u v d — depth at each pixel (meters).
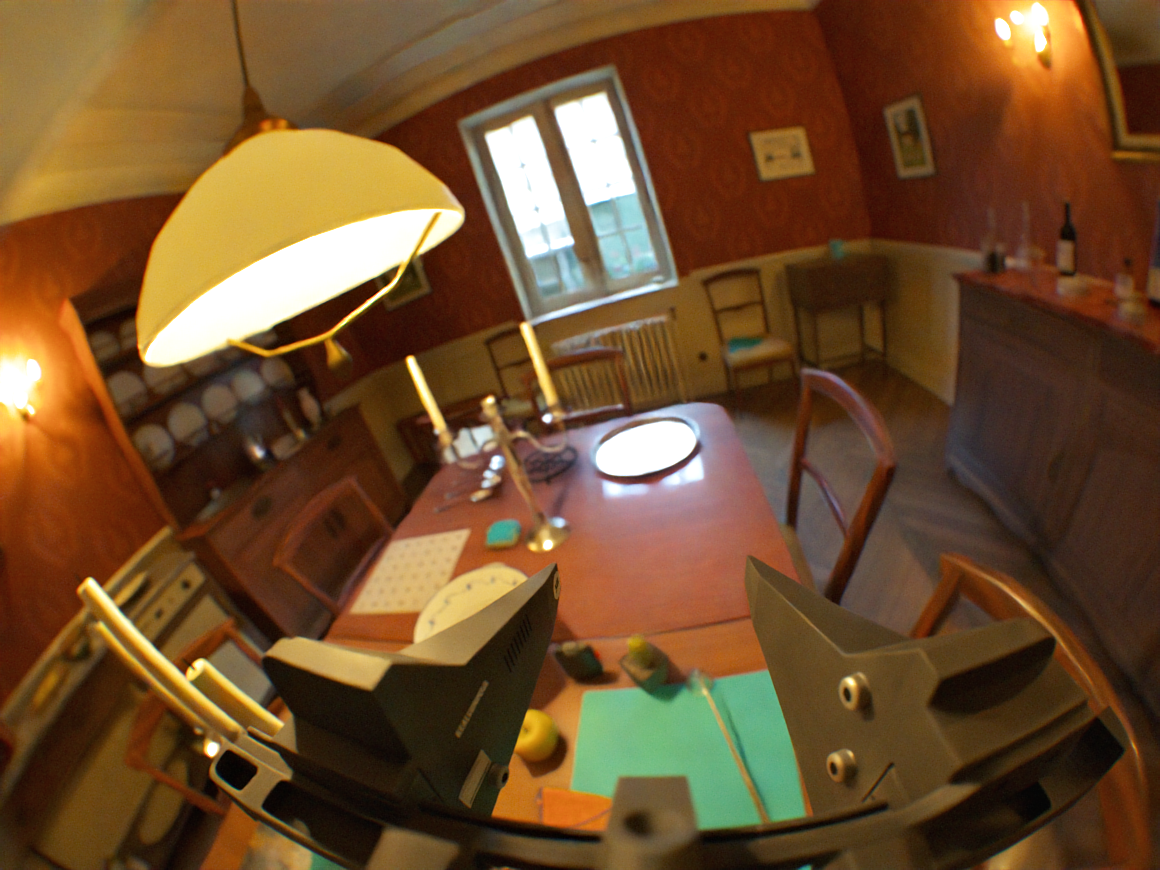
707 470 0.949
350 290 2.948
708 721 0.432
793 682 0.075
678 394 3.121
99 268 0.965
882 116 1.593
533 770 0.429
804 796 0.301
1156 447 0.344
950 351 1.819
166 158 1.155
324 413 2.492
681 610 0.619
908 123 1.393
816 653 0.066
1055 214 0.757
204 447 1.625
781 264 2.565
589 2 1.609
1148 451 0.374
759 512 0.763
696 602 0.624
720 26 1.765
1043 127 0.609
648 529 0.828
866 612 1.125
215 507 1.478
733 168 2.287
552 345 2.895
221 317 0.404
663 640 0.577
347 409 2.401
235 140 0.249
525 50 1.955
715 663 0.511
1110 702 0.098
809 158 2.144
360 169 0.250
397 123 2.267
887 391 2.289
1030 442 0.880
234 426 1.854
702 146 2.240
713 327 2.849
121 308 1.018
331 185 0.229
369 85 1.806
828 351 2.811
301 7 0.844
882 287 2.110
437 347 3.141
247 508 1.502
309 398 2.287
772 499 1.825
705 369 3.019
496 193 2.718
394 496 2.658
